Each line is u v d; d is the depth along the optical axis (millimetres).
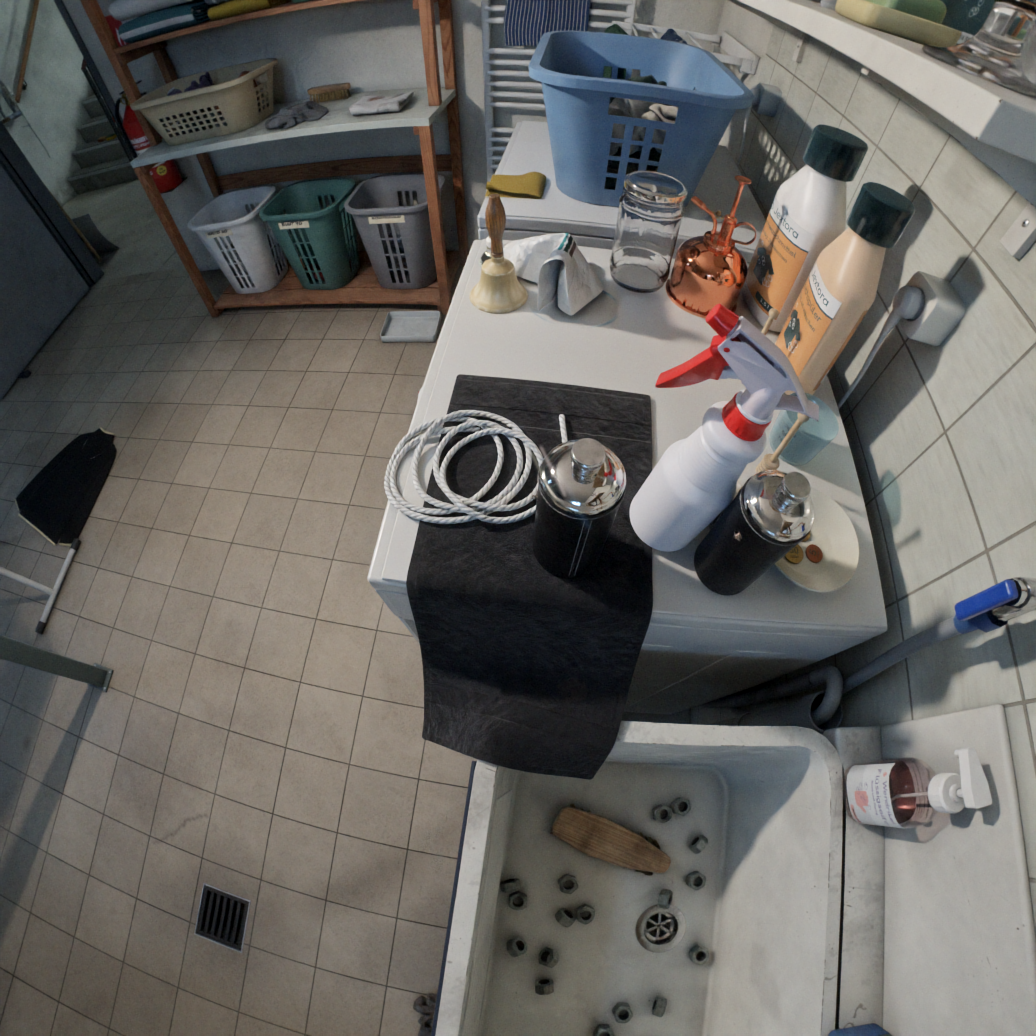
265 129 1324
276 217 1645
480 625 478
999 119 124
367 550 1503
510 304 628
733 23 1007
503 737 470
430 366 589
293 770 1178
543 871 601
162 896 966
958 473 399
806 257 507
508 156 921
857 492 498
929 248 427
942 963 268
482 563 455
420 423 545
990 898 250
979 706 328
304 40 1297
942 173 386
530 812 645
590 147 679
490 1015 492
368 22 1248
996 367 344
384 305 2078
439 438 530
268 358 1935
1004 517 332
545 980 513
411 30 1277
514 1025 485
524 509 483
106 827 1041
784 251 528
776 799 523
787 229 509
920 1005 270
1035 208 266
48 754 1126
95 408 1849
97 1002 795
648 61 838
